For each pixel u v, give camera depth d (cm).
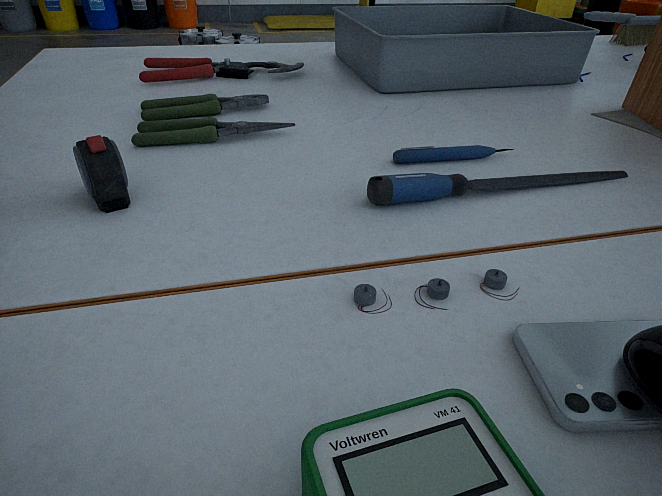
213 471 23.6
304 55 97.4
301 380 28.4
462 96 76.8
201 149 56.4
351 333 31.8
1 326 31.5
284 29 566.3
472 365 29.8
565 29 86.6
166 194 47.1
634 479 23.9
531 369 29.0
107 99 70.8
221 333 31.5
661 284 37.1
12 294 34.2
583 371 28.5
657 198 49.1
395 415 21.6
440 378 28.8
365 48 78.7
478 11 101.4
